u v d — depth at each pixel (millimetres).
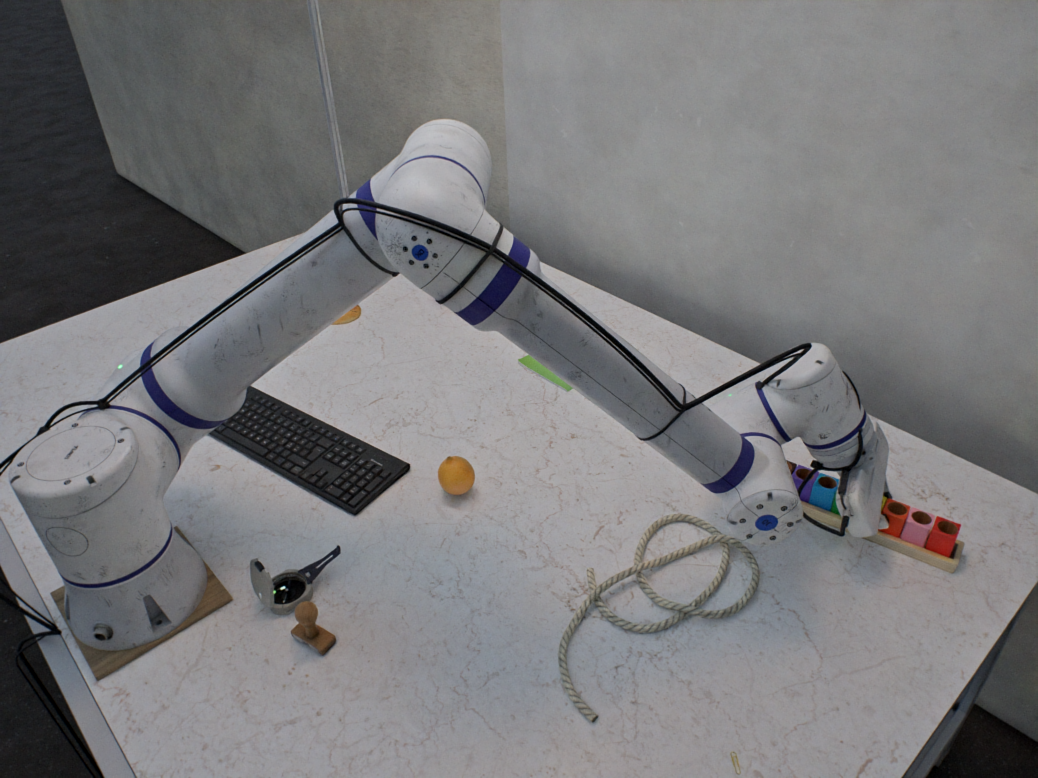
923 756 1500
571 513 1322
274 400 1574
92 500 994
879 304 1565
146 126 4112
